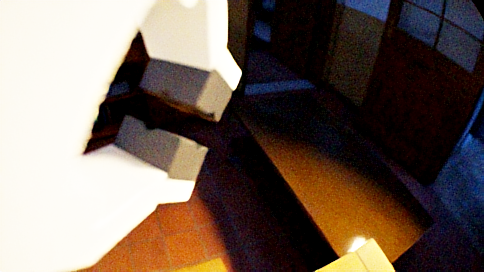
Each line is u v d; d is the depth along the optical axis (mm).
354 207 991
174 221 1404
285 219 1271
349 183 1093
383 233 891
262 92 2573
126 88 1750
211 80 53
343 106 2520
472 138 2469
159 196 51
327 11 2220
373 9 1784
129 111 2008
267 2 3391
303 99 1629
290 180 1089
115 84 1802
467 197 1618
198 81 52
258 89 2616
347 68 2390
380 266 469
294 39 2853
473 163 2022
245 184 1648
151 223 1379
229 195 1573
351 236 885
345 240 872
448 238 1315
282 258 1273
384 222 932
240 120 1412
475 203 1559
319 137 1332
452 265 1142
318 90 2735
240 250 1300
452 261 1166
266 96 2515
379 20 1776
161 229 1357
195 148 59
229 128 1612
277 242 1346
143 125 55
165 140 52
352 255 495
